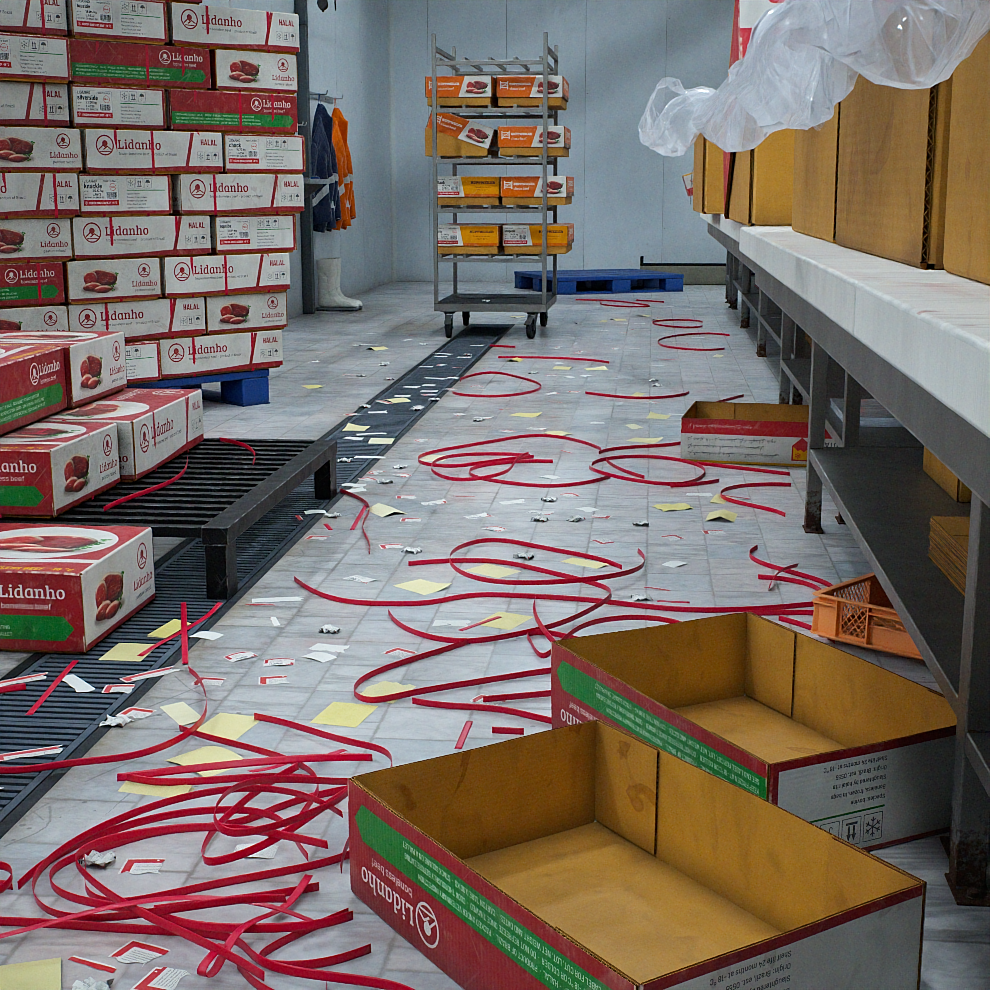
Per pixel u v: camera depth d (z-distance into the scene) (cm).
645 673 254.8
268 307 616.8
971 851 191.1
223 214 592.9
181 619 312.6
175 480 376.7
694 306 1129.0
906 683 226.6
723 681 262.6
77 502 345.5
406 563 360.4
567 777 208.2
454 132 883.1
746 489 447.7
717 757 203.4
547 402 628.6
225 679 275.7
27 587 287.9
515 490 446.7
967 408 50.2
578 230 1403.9
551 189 881.4
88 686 271.8
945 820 209.1
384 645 296.0
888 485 342.5
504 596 330.2
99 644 297.0
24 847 205.7
